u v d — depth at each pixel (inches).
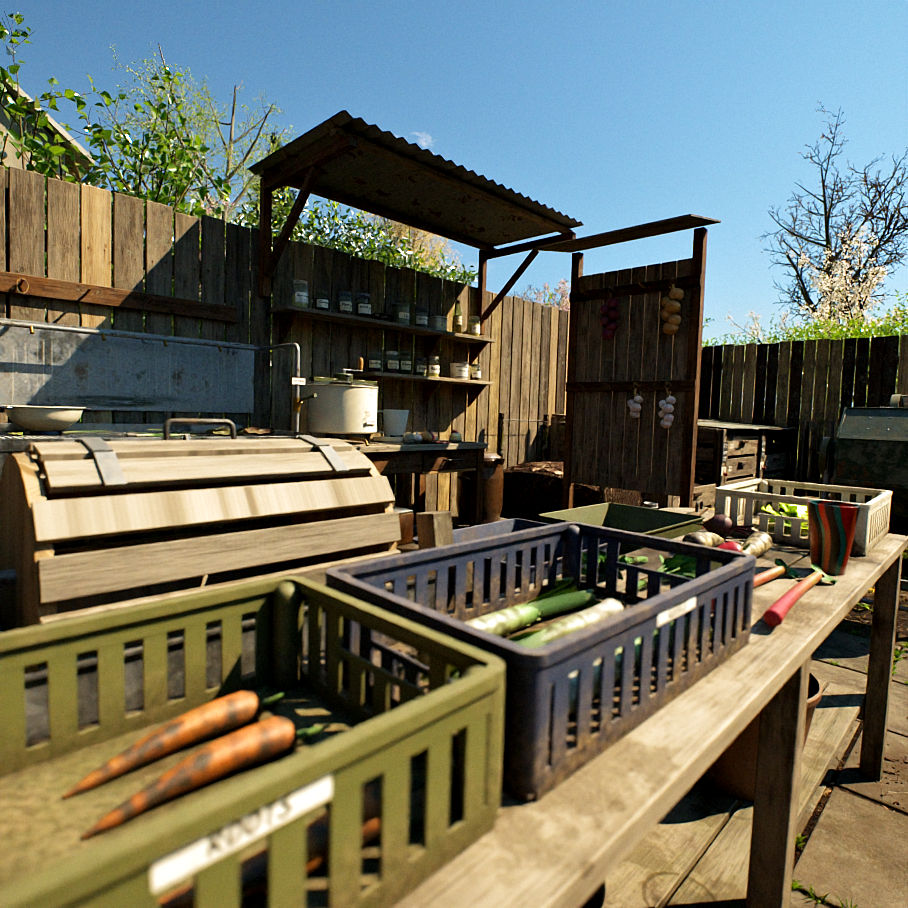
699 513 91.59
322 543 34.61
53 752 18.10
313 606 22.93
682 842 39.96
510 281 155.27
